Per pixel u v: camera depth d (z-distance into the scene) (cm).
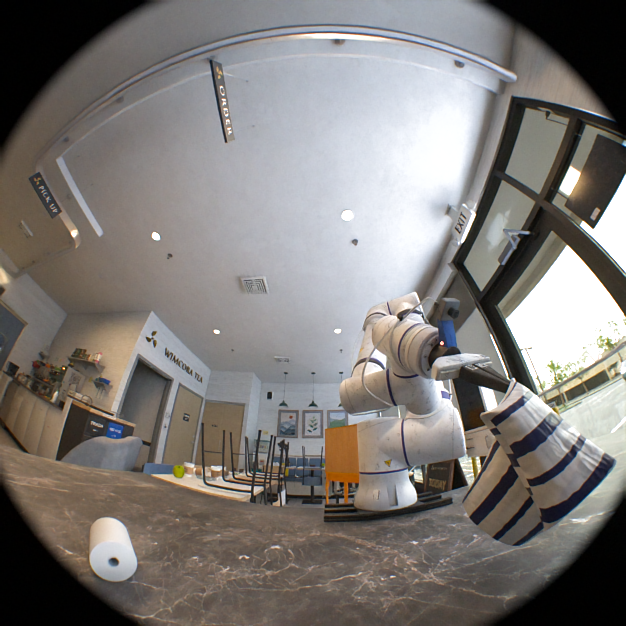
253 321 322.9
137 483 42.2
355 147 132.7
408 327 38.3
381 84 90.6
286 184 159.2
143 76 52.0
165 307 293.4
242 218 184.2
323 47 67.6
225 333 353.5
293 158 140.9
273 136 125.4
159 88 73.3
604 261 43.8
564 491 6.3
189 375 404.8
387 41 53.0
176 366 362.2
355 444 183.8
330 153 137.6
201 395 444.1
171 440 307.9
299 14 47.6
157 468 114.5
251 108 105.8
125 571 6.8
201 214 176.3
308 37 54.5
